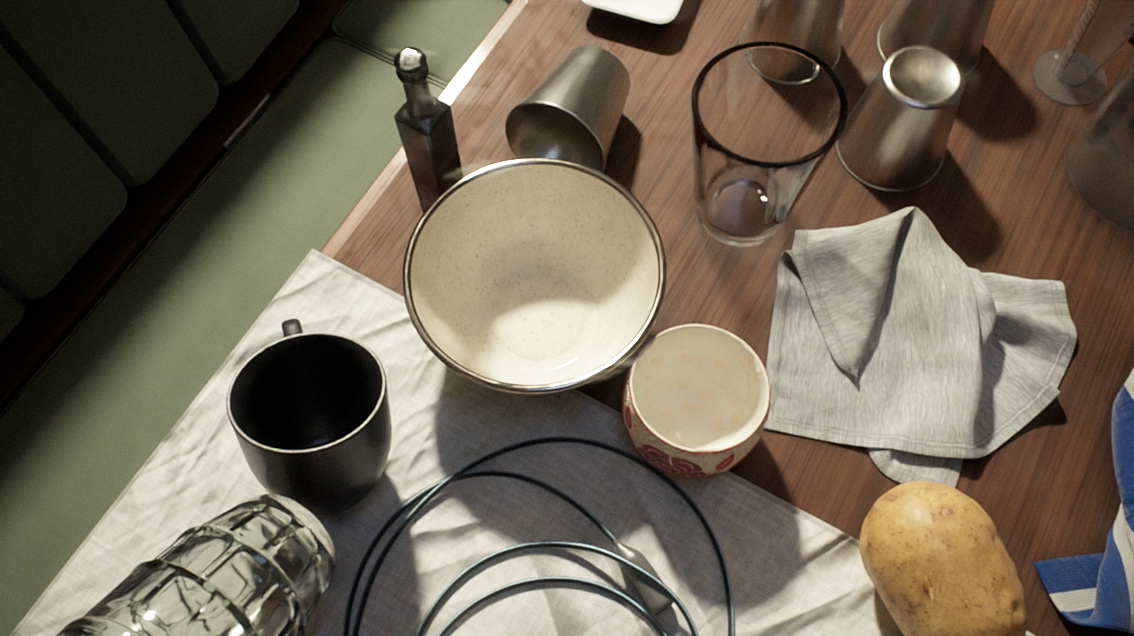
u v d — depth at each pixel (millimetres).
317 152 1051
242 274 989
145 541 587
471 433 610
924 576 501
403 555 578
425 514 589
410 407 619
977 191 675
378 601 568
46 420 928
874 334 629
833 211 672
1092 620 539
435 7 1135
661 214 676
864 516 581
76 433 921
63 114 904
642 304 603
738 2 755
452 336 617
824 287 637
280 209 1021
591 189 618
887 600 523
